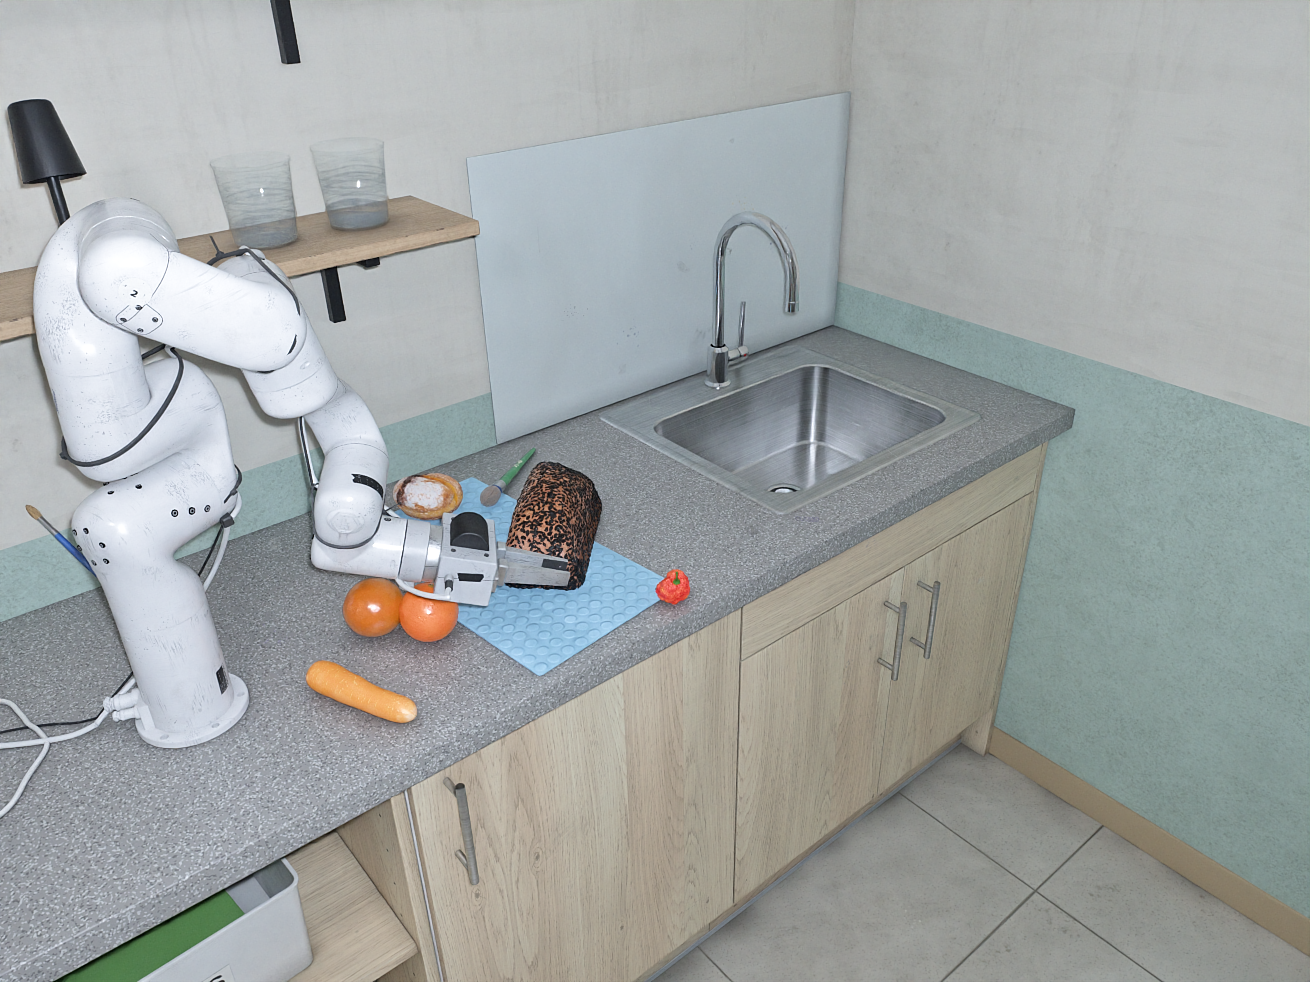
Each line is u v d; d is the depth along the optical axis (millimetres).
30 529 1372
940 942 1941
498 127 1596
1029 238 1867
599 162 1730
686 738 1551
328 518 1136
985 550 1967
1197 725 1928
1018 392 1969
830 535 1535
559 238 1735
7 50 1164
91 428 982
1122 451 1862
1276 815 1862
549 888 1468
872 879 2069
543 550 1405
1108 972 1880
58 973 957
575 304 1809
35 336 1290
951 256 2010
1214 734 1906
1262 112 1507
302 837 1086
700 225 1931
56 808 1091
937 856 2116
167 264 882
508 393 1787
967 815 2210
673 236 1898
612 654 1303
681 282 1954
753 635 1564
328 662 1240
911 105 1968
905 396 1963
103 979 1308
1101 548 1963
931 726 2108
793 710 1725
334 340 1552
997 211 1899
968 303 2015
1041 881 2057
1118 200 1716
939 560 1861
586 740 1397
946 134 1929
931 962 1904
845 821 2163
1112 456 1881
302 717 1208
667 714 1496
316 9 1360
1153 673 1965
